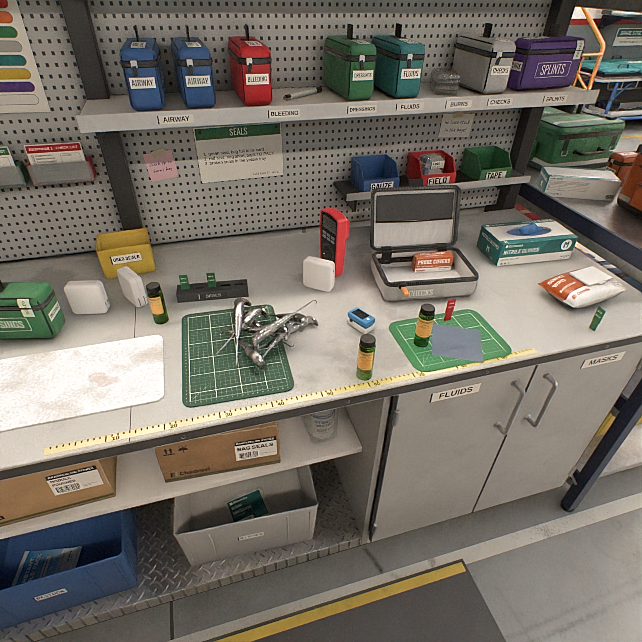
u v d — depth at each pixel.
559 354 1.006
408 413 1.040
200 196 1.307
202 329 1.031
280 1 1.078
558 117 1.761
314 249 1.343
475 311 1.107
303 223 1.455
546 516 1.640
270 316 1.075
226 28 1.080
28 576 1.284
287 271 1.243
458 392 1.046
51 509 1.065
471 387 1.048
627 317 1.102
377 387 0.901
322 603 1.396
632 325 1.077
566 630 1.355
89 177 1.157
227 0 1.048
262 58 0.953
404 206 1.191
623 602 1.418
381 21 1.166
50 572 1.292
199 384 0.895
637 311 1.123
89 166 1.139
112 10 1.000
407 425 1.069
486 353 0.985
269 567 1.357
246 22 1.084
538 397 1.163
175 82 1.118
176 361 0.950
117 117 0.932
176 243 1.438
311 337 1.021
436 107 1.113
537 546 1.553
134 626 1.343
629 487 1.739
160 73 0.972
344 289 1.177
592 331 1.056
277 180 1.344
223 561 1.351
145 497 1.113
